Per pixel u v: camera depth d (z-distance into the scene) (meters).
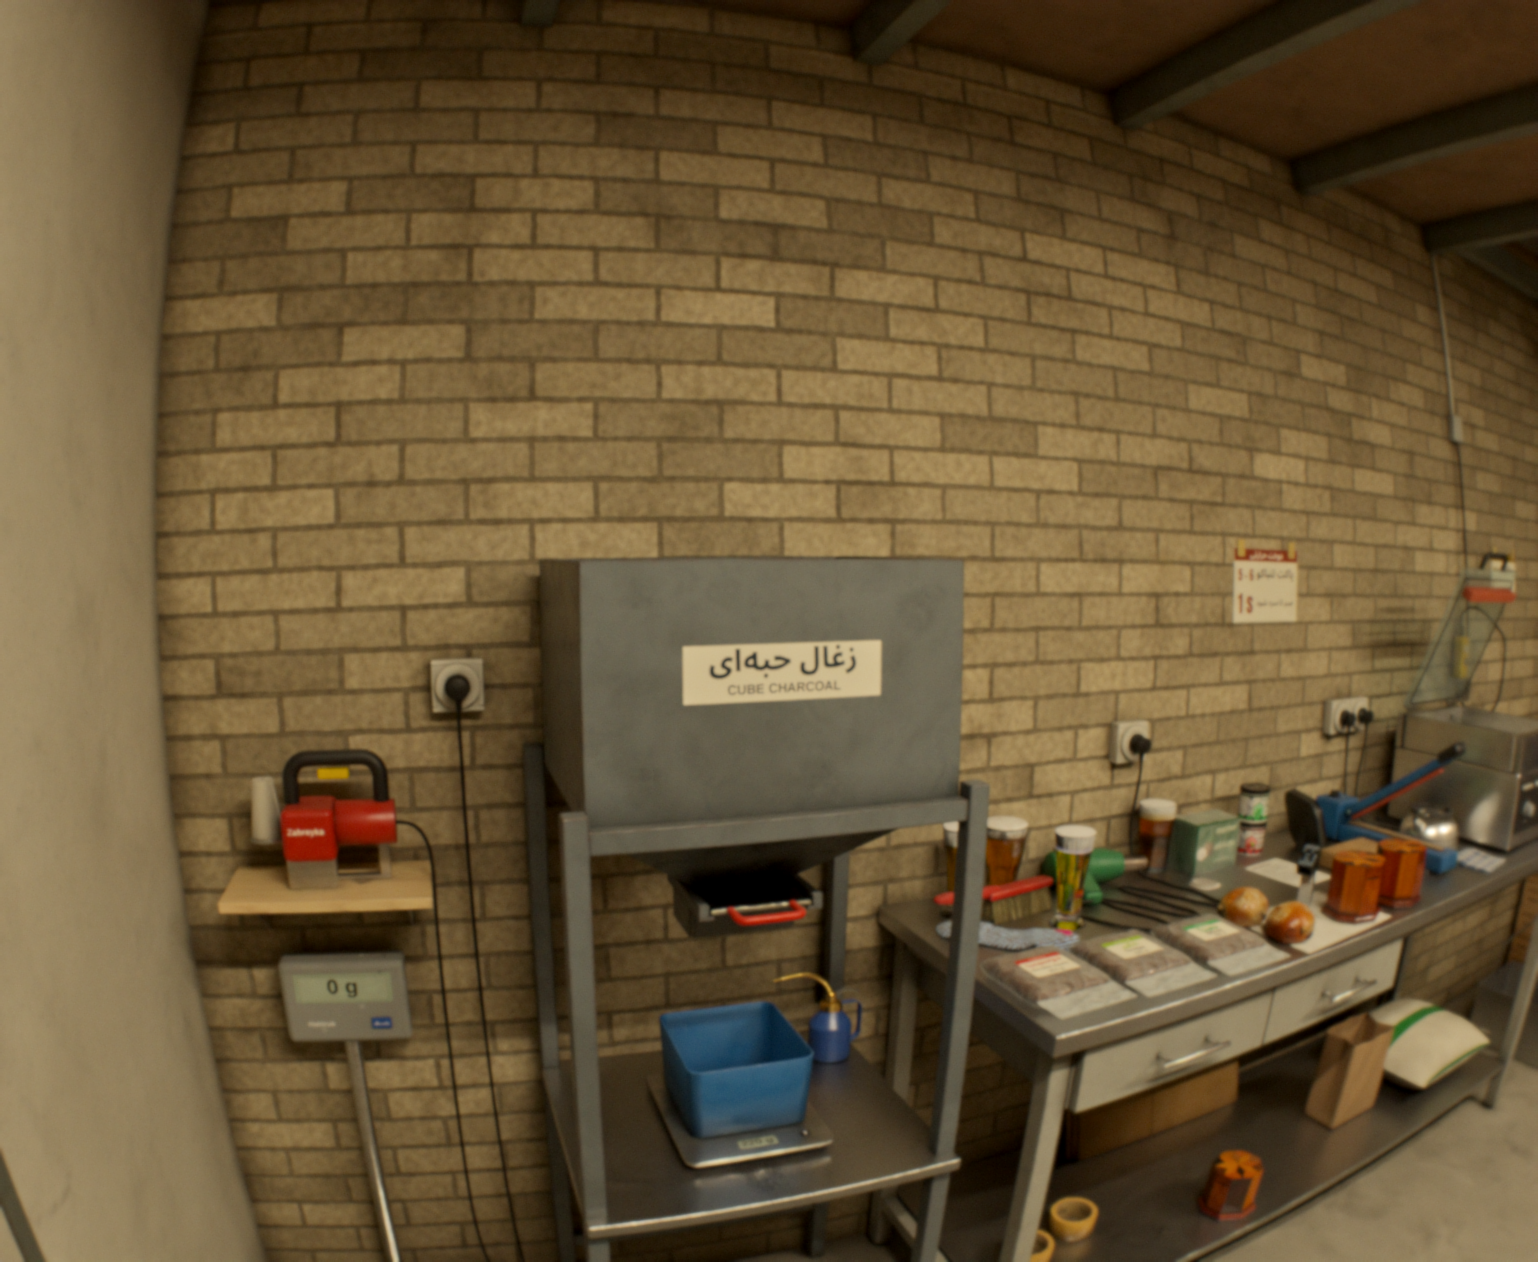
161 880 1.421
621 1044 1.774
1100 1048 1.317
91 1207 0.858
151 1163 1.112
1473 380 2.253
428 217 1.542
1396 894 1.537
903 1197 1.875
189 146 1.418
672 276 1.653
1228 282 1.950
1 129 0.705
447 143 1.532
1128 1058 1.336
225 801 1.562
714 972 1.802
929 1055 1.942
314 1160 1.654
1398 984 2.310
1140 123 1.800
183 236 1.440
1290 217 1.993
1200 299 1.931
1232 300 1.956
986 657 1.870
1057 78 1.796
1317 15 1.172
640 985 1.771
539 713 1.677
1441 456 2.216
